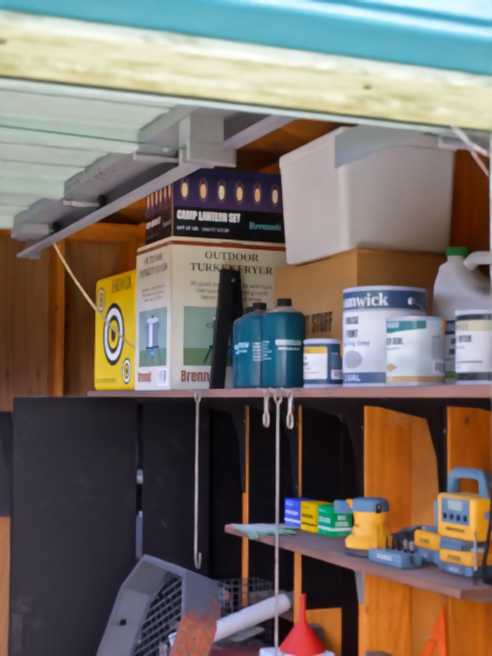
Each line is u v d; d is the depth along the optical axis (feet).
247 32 2.814
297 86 3.138
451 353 7.579
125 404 13.218
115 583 13.056
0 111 6.321
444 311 7.658
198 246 10.503
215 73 3.017
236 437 14.009
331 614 11.433
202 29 2.793
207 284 10.518
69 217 9.569
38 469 12.790
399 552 8.441
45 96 5.946
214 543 13.824
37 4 2.623
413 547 8.358
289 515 10.995
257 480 12.642
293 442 11.441
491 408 7.615
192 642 8.776
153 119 6.481
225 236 10.655
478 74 3.149
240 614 11.245
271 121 5.633
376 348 7.356
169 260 10.438
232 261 10.630
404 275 8.504
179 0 2.597
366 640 10.078
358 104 3.286
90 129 6.611
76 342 16.585
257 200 10.788
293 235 9.266
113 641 10.204
